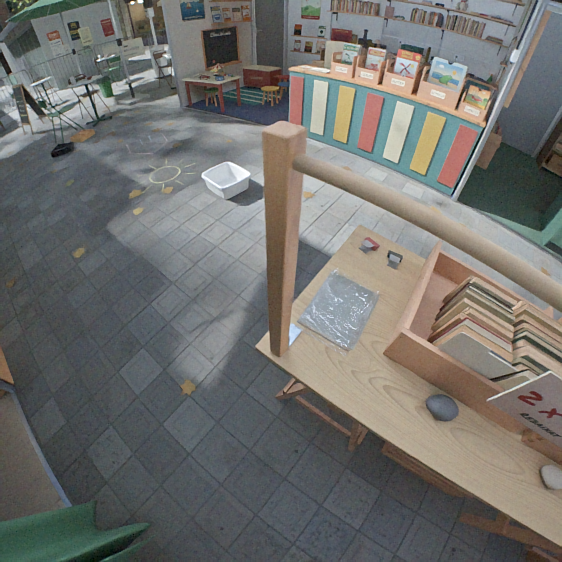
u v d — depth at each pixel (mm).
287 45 4680
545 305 1504
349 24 3716
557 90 2426
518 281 158
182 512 896
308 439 1104
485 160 2647
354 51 2108
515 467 418
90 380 1237
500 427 477
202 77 3267
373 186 204
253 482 989
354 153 2692
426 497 909
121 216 2063
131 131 3278
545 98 2602
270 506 927
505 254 160
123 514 864
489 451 448
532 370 388
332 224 1964
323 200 2145
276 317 467
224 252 1796
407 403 534
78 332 1407
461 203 2210
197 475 999
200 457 1047
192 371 1298
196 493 950
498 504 378
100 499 890
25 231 2017
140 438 1080
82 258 1778
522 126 3074
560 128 2524
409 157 2329
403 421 511
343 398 549
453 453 457
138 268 1711
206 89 3550
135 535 684
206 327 1457
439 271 742
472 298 496
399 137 2253
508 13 2241
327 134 2750
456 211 2132
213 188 2150
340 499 938
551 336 419
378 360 600
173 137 3013
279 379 1282
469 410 511
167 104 3977
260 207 2083
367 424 512
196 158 2622
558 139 2538
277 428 1137
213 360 1338
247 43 3954
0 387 1052
